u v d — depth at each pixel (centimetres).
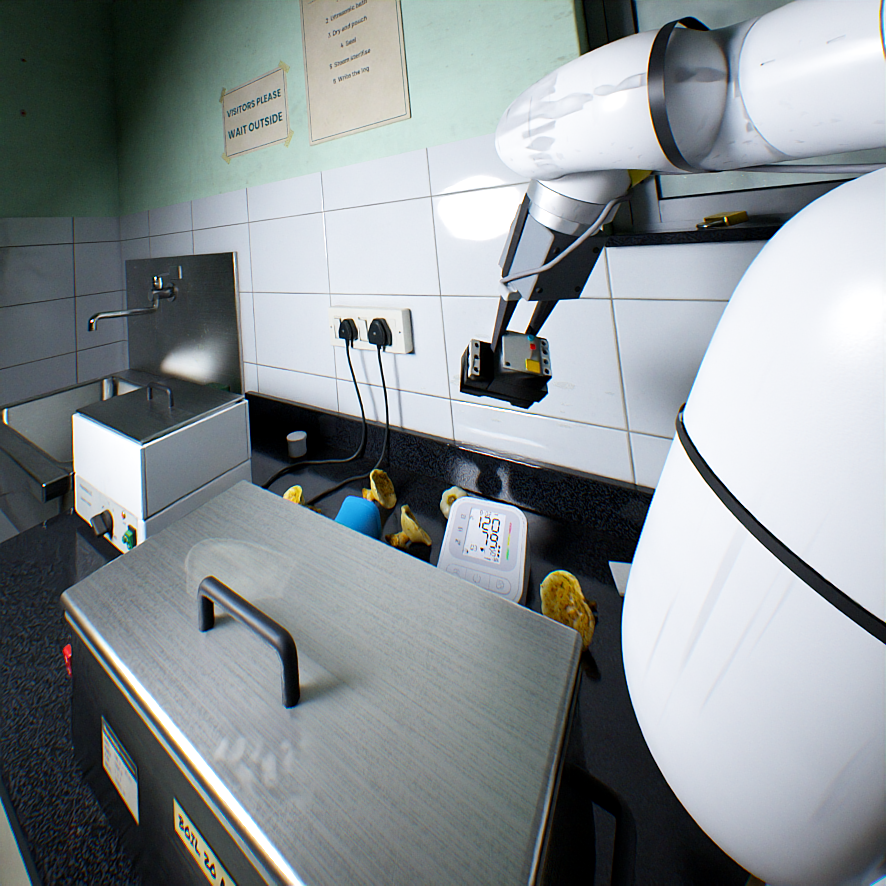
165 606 34.6
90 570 61.5
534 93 29.6
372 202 90.9
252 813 21.5
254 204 115.3
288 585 35.7
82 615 34.5
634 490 58.1
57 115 153.4
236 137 120.8
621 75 22.1
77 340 150.4
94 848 32.4
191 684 28.2
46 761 38.3
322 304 99.3
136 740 28.8
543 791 21.5
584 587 51.7
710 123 21.0
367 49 91.9
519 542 54.6
